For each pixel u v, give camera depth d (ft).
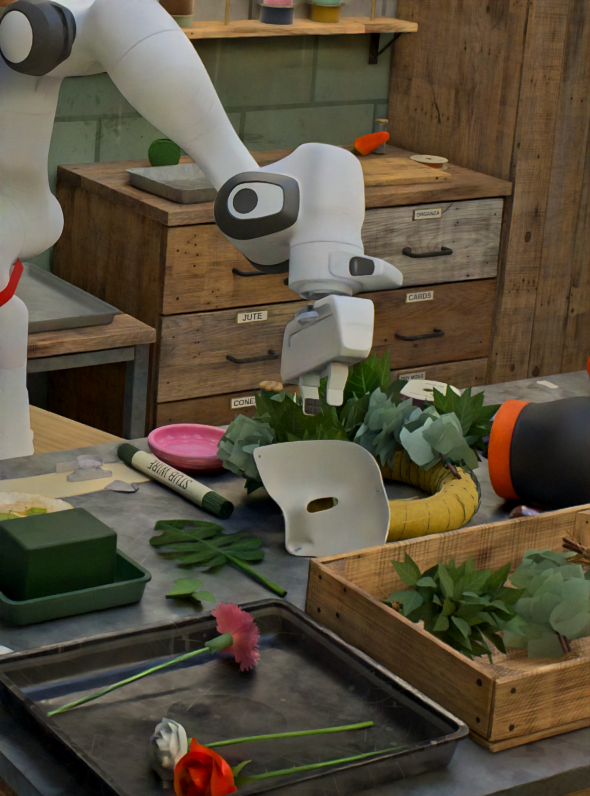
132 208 12.901
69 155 13.933
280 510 7.403
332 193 7.195
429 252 13.587
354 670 5.980
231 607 6.095
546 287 14.420
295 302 13.241
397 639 6.014
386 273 7.046
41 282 13.464
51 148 13.842
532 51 13.760
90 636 6.014
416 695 5.727
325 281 7.137
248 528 7.275
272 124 14.781
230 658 6.165
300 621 6.234
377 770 5.390
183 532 7.162
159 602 6.587
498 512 7.558
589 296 14.678
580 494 7.333
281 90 14.747
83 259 13.580
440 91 14.637
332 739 5.674
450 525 7.225
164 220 12.542
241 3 14.358
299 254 7.190
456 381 14.193
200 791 5.163
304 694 5.946
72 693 5.880
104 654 6.019
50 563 6.417
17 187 8.552
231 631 6.087
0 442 8.705
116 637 6.036
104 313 12.502
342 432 7.649
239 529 7.261
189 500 7.528
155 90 7.586
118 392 13.286
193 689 5.944
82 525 6.573
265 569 6.905
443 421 7.627
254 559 6.935
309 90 14.883
